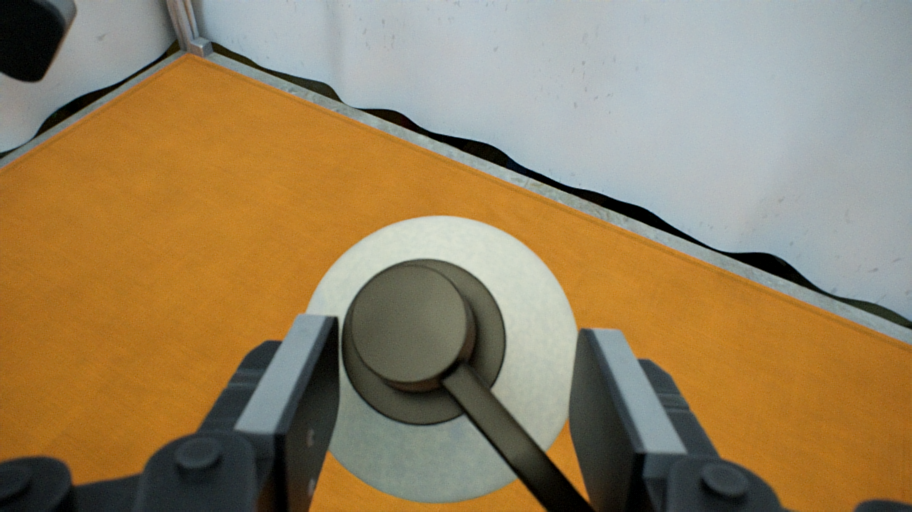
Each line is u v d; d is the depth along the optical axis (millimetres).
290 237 597
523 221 631
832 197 552
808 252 594
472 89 664
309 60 753
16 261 557
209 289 550
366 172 665
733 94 524
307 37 730
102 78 728
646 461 78
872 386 527
